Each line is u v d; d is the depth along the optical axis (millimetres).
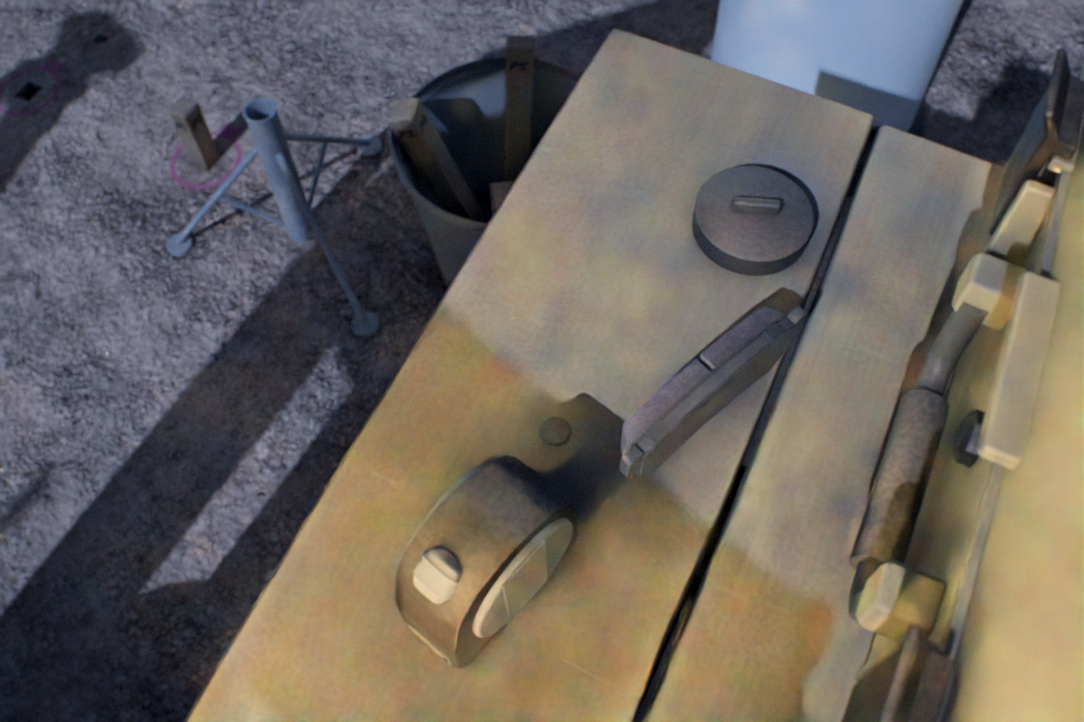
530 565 338
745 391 432
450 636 336
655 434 384
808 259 467
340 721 362
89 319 1373
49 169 1518
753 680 369
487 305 455
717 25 1482
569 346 444
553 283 461
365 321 1350
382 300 1385
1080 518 200
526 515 336
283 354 1342
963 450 308
